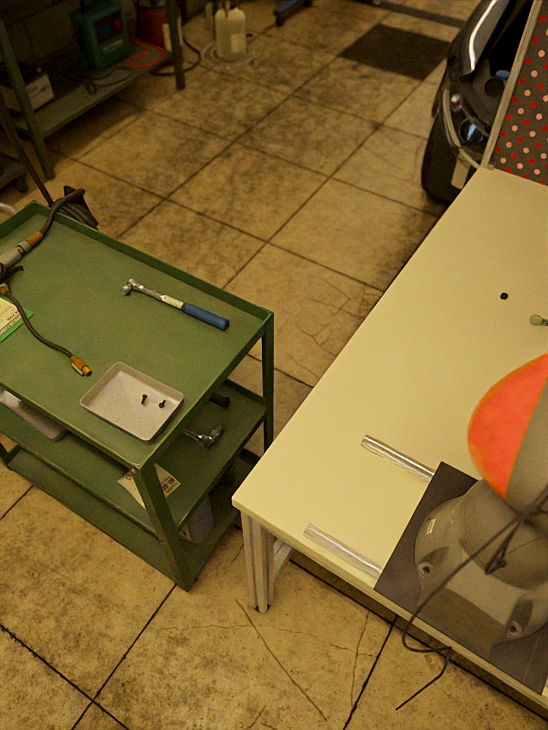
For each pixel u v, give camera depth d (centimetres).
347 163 305.3
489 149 169.5
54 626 164.9
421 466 110.5
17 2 298.4
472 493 86.3
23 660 159.5
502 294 139.6
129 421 111.0
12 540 180.0
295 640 163.3
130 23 367.6
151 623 165.6
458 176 227.5
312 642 163.0
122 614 167.0
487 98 196.2
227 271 254.4
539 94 153.4
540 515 66.3
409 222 276.2
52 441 146.2
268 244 265.5
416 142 318.1
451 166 240.6
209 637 163.5
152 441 107.4
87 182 292.8
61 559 176.5
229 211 279.8
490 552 80.3
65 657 160.0
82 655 160.4
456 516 88.4
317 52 382.1
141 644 162.3
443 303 139.6
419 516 103.8
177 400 113.7
